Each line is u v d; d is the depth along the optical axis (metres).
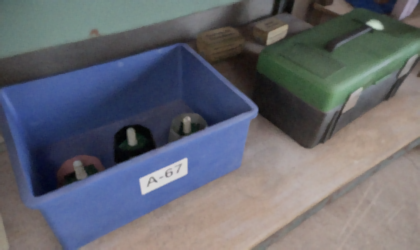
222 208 0.621
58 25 0.134
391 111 0.855
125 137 0.711
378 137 0.782
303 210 0.632
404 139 0.780
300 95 0.680
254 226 0.596
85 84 0.677
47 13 0.129
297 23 1.221
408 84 0.946
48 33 0.134
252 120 0.811
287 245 0.784
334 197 0.691
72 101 0.685
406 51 0.742
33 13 0.126
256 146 0.745
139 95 0.772
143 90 0.769
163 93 0.810
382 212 0.864
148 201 0.581
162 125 0.781
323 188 0.665
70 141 0.732
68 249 0.542
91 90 0.693
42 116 0.670
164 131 0.766
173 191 0.607
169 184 0.584
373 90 0.757
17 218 0.596
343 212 0.857
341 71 0.663
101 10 0.140
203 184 0.653
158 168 0.534
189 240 0.572
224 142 0.596
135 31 0.990
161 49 0.726
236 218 0.607
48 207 0.452
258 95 0.794
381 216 0.855
